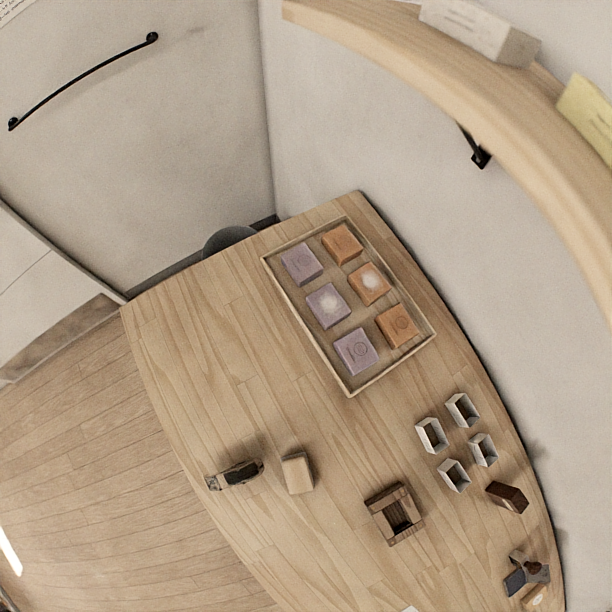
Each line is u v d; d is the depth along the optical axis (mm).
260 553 369
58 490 970
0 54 156
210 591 861
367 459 429
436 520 385
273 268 532
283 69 583
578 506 273
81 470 1032
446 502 396
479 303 440
